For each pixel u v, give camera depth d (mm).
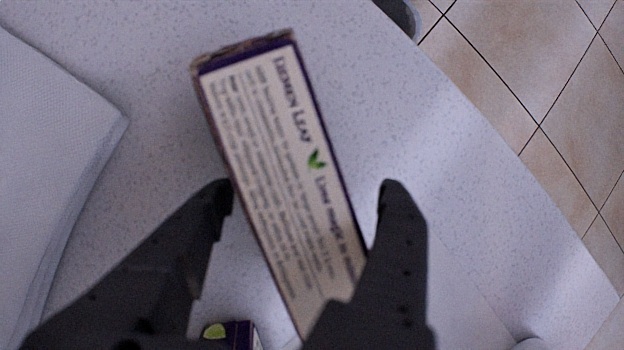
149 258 75
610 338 1413
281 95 86
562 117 1189
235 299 166
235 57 84
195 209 92
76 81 138
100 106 138
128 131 149
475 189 176
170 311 70
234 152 86
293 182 89
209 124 85
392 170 168
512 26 1113
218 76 83
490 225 180
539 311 195
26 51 132
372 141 165
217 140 86
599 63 1190
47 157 138
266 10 151
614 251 1328
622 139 1255
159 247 79
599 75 1196
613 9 1172
